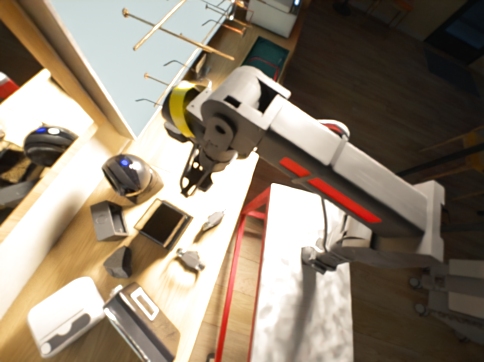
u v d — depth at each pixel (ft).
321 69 7.096
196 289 1.503
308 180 0.605
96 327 1.281
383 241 0.657
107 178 1.403
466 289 3.521
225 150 0.683
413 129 7.051
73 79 1.062
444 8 8.951
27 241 1.172
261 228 4.274
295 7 2.894
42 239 1.280
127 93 1.316
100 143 1.471
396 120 7.003
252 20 2.972
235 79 0.560
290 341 1.553
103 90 1.101
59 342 1.100
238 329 3.461
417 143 6.781
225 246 1.676
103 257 1.439
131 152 1.795
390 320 4.166
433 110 7.894
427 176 6.241
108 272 1.395
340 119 6.282
